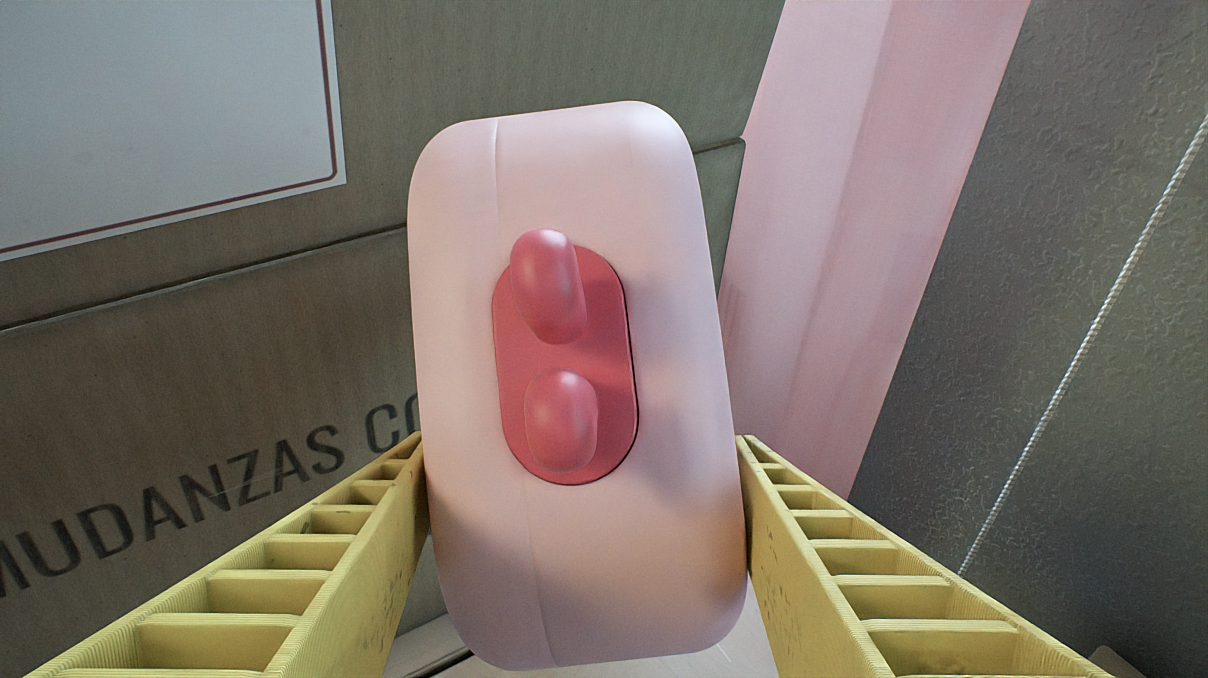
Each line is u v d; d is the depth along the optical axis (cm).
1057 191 52.4
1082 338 53.8
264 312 26.2
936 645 8.5
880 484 74.1
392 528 11.7
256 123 22.0
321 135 23.2
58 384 23.8
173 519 28.9
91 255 22.1
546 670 39.4
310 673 8.3
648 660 40.1
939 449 67.0
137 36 19.0
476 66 24.5
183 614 8.5
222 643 8.4
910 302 44.1
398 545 12.1
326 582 9.3
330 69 22.0
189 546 29.9
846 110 39.7
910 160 39.6
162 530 28.9
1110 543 56.4
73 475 25.8
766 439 53.1
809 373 48.7
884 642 8.5
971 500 65.7
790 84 41.4
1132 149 47.9
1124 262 50.1
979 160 56.4
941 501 68.4
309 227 25.3
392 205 26.4
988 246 57.7
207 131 21.4
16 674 28.8
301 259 25.9
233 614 8.6
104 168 20.6
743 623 42.0
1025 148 53.4
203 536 30.0
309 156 23.5
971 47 36.0
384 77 23.1
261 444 29.1
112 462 26.3
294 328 27.2
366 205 25.9
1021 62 51.9
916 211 41.0
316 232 25.6
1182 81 44.7
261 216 24.1
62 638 29.1
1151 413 51.4
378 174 25.3
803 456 52.5
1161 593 54.3
